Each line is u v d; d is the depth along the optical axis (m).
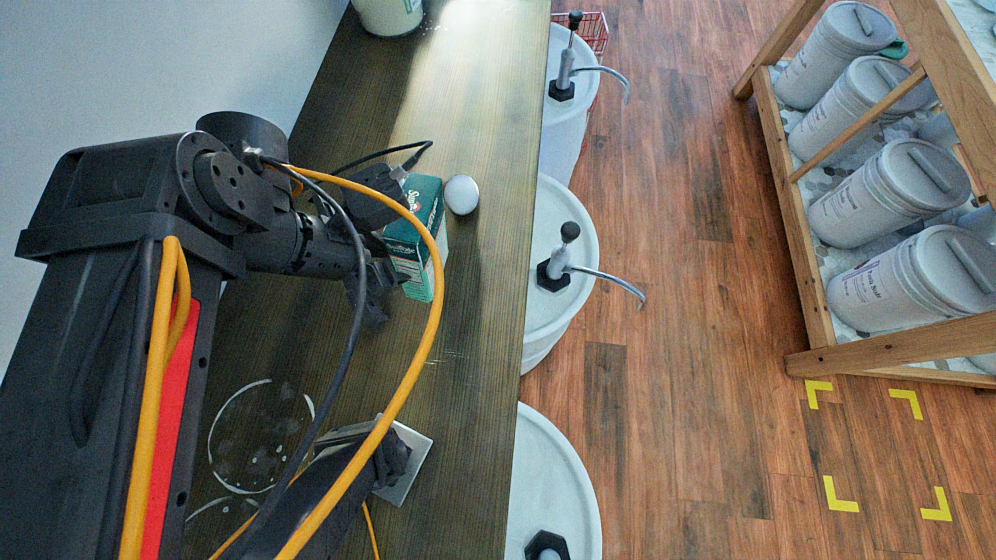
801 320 1.662
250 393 0.545
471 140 0.738
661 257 1.774
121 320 0.144
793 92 1.797
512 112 0.769
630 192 1.917
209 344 0.182
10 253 0.341
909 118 1.841
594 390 1.530
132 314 0.147
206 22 0.523
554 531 0.622
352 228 0.195
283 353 0.569
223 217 0.204
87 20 0.381
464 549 0.475
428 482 0.504
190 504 0.488
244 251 0.250
